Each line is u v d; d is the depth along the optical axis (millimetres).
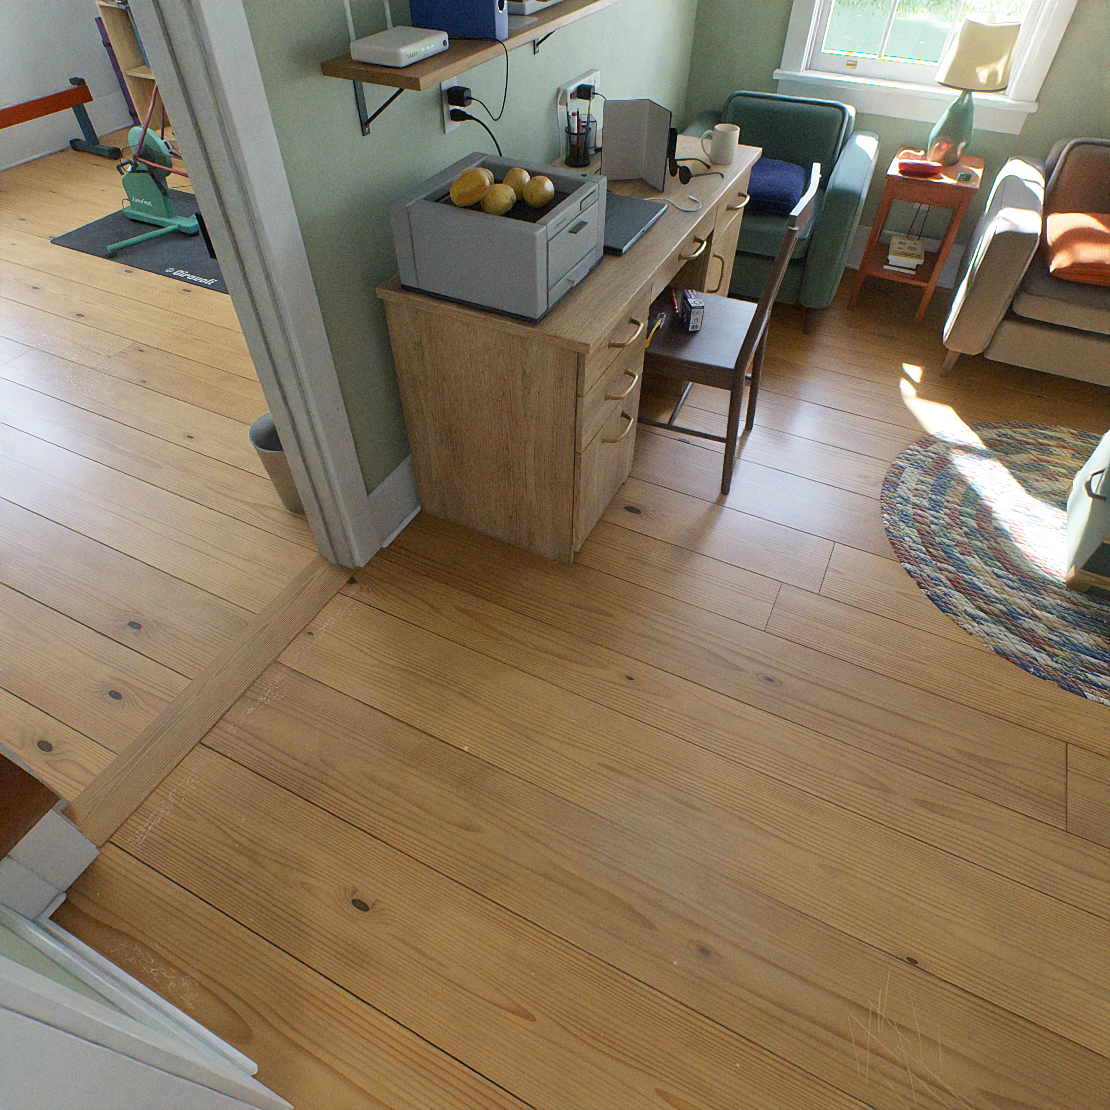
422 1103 1237
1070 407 2665
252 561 2099
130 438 2489
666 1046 1296
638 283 1714
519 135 2117
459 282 1589
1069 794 1631
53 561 2092
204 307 3118
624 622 1957
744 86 3158
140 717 1744
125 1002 1173
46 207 3839
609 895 1472
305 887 1478
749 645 1908
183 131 1267
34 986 626
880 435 2538
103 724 1730
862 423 2586
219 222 1375
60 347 2887
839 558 2128
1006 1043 1304
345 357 1738
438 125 1767
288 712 1757
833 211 2591
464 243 1515
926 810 1602
